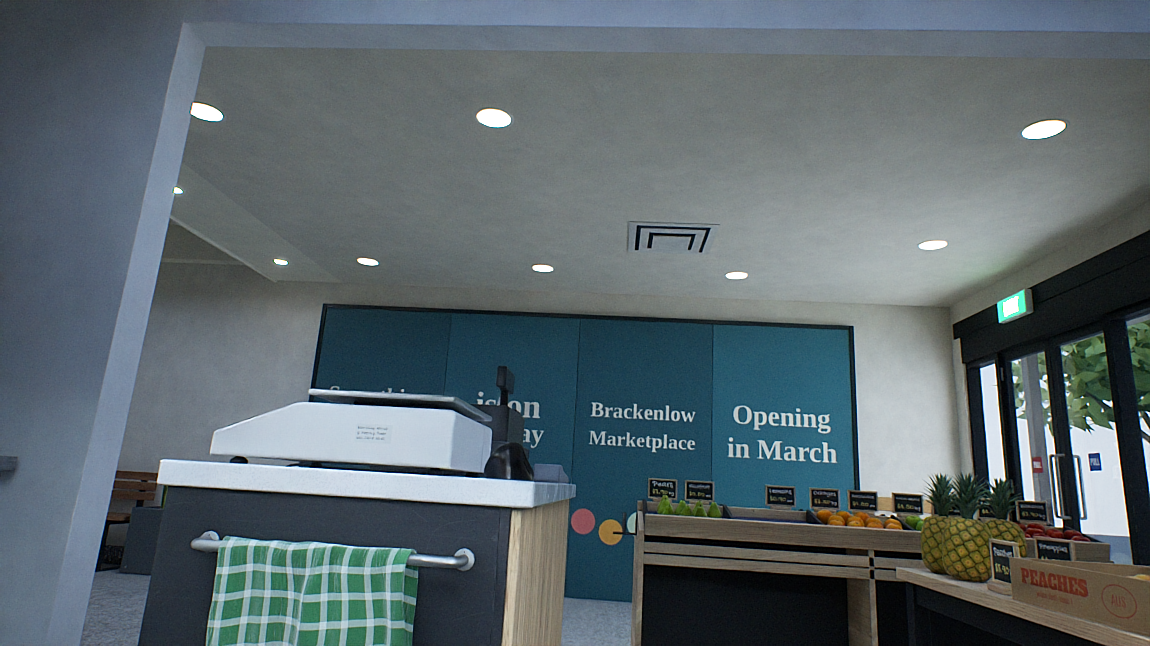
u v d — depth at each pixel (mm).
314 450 1102
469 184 4174
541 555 1362
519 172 3971
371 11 2575
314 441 1105
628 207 4372
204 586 1042
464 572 1023
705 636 3189
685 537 3299
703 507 3129
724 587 3234
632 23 2493
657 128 3394
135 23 2629
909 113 3131
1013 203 3982
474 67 2983
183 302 6596
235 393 6346
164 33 2610
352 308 6425
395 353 6300
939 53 2533
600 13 2511
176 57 2588
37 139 2533
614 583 5707
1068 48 2463
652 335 6190
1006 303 5107
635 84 3036
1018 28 2392
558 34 2557
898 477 5806
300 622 949
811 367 6033
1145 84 2819
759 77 2930
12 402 2293
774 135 3393
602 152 3673
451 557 984
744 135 3410
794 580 3222
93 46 2616
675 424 5988
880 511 5750
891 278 5439
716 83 2992
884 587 3191
